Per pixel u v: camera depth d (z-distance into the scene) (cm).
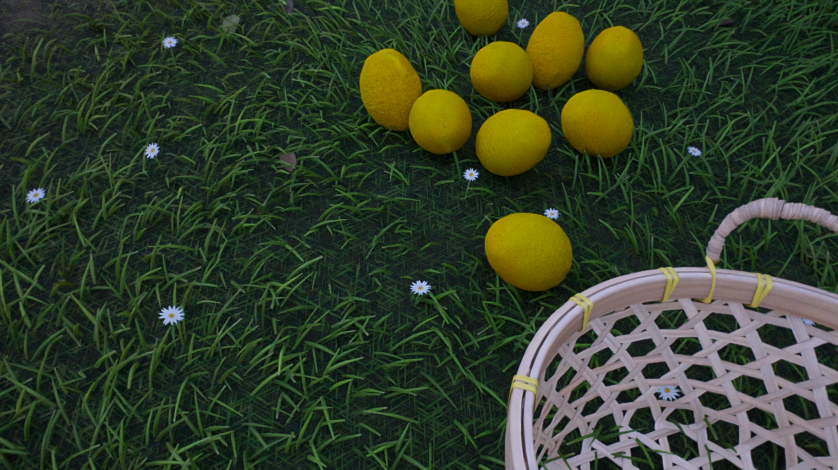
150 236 44.8
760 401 33.7
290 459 34.8
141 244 44.3
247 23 63.6
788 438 33.5
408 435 36.1
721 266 45.4
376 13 65.9
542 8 68.1
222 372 38.1
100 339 39.2
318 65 57.2
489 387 38.3
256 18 64.2
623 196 49.6
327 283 42.8
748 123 56.6
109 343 39.0
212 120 53.4
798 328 30.9
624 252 45.8
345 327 39.3
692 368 39.8
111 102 54.4
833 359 40.7
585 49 63.2
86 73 57.0
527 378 24.0
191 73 57.6
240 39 61.6
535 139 44.5
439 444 35.8
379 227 46.3
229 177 46.0
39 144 50.5
